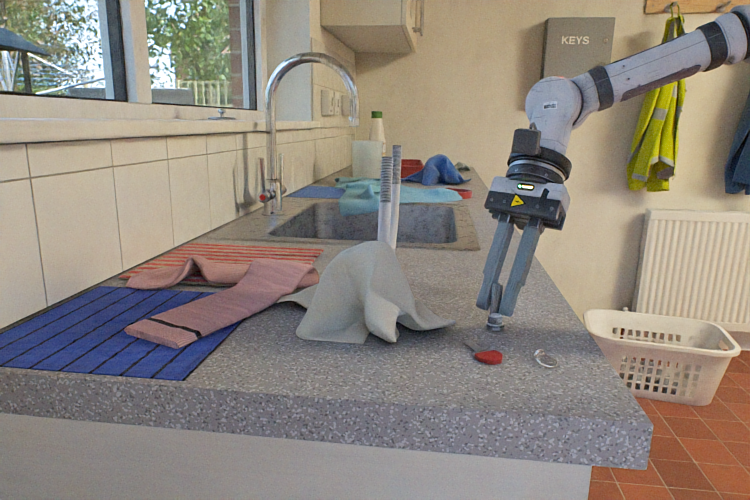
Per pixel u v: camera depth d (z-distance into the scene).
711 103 2.545
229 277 0.714
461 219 1.222
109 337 0.538
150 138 0.819
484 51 2.615
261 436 0.447
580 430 0.410
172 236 0.902
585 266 2.795
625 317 2.516
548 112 0.593
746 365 2.601
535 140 0.518
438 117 2.713
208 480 0.463
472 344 0.532
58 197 0.627
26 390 0.465
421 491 0.440
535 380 0.466
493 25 2.583
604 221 2.731
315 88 1.861
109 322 0.577
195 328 0.544
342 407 0.431
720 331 2.322
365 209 1.432
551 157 0.569
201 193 1.004
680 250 2.621
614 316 2.530
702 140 2.587
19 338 0.532
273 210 1.219
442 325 0.555
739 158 2.522
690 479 1.753
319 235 1.452
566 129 0.598
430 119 2.720
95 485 0.479
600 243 2.759
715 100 2.539
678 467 1.813
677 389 2.209
